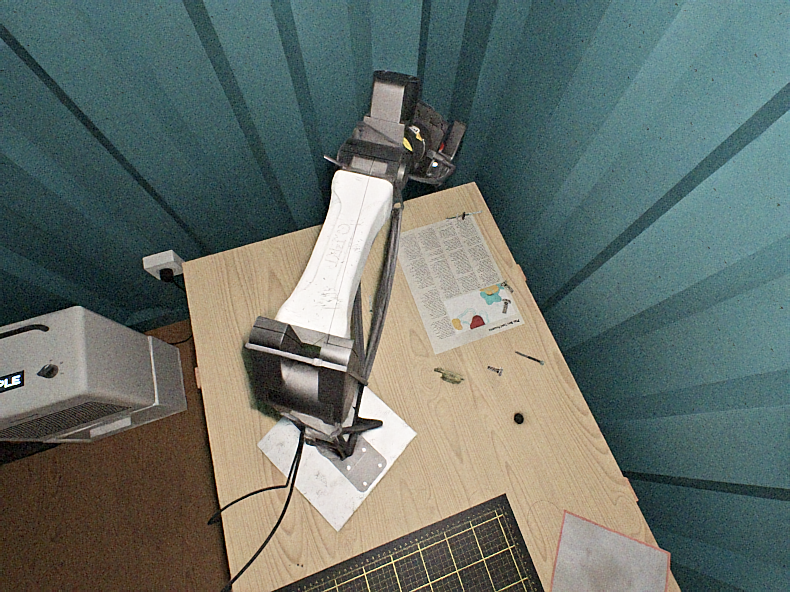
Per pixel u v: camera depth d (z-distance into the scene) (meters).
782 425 0.492
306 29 0.761
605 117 0.617
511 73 0.887
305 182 1.102
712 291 0.550
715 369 0.605
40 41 0.604
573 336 0.899
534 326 0.852
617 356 0.826
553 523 0.711
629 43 0.538
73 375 0.950
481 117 1.000
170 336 1.556
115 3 0.623
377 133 0.459
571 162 0.726
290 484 0.720
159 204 1.037
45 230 0.940
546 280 1.012
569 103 0.685
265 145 0.935
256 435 0.749
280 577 0.666
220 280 0.868
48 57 0.626
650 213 0.618
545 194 0.837
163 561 1.274
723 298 0.553
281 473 0.726
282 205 1.187
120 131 0.780
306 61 0.820
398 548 0.685
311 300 0.359
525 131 0.902
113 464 1.376
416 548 0.686
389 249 0.479
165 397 1.297
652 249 0.606
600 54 0.590
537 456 0.753
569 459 0.753
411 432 0.749
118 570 1.261
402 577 0.669
